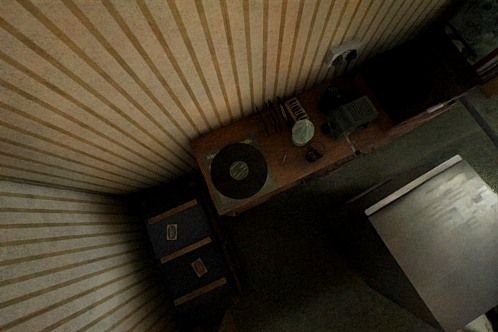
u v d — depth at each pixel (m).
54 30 0.486
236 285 1.386
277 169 1.144
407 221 1.064
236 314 1.666
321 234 1.774
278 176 1.136
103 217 1.287
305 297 1.678
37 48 0.504
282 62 0.938
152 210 1.436
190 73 0.768
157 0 0.515
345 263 1.722
